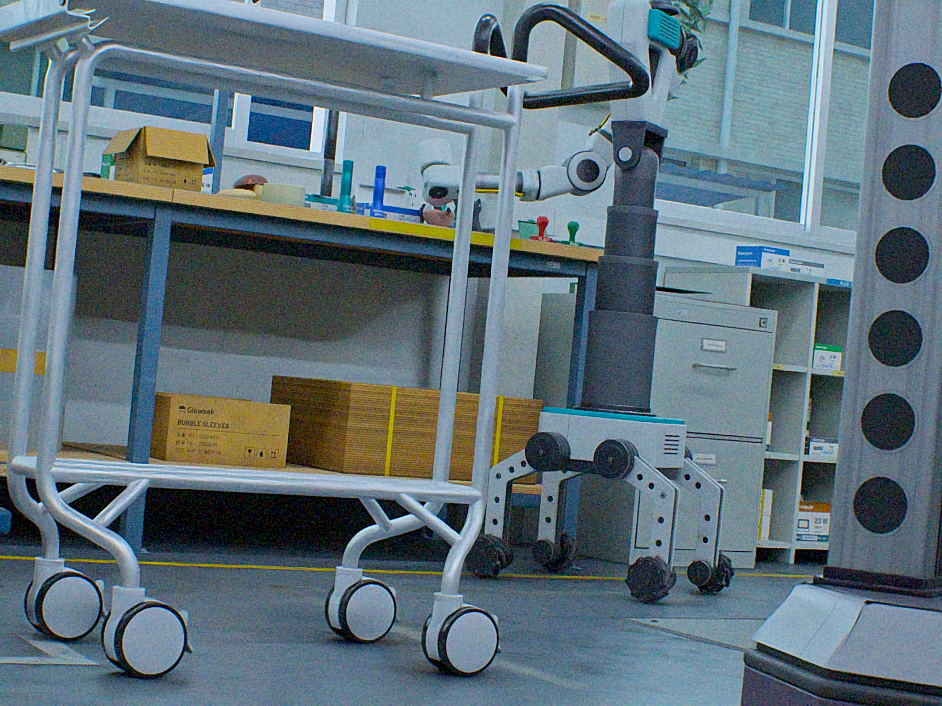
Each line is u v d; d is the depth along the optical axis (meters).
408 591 3.870
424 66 2.815
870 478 1.958
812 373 5.555
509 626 3.449
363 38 2.673
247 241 4.897
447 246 4.482
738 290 5.407
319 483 2.777
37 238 2.633
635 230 4.301
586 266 4.694
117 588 2.507
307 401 4.616
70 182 2.541
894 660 1.779
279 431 4.377
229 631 3.040
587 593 4.152
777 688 1.900
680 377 5.039
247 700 2.426
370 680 2.685
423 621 3.407
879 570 1.947
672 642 3.427
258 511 5.034
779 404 5.602
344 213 4.284
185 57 2.628
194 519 4.938
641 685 2.871
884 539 1.946
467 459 4.620
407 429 4.525
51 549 2.757
